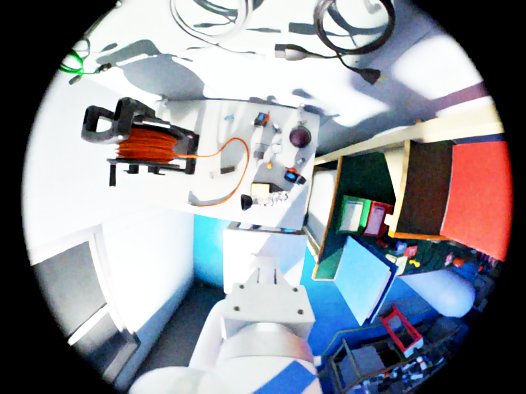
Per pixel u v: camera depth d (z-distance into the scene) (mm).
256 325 101
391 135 339
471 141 239
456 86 127
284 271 590
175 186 541
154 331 713
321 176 1085
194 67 306
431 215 293
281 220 561
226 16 143
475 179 189
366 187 664
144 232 719
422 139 241
